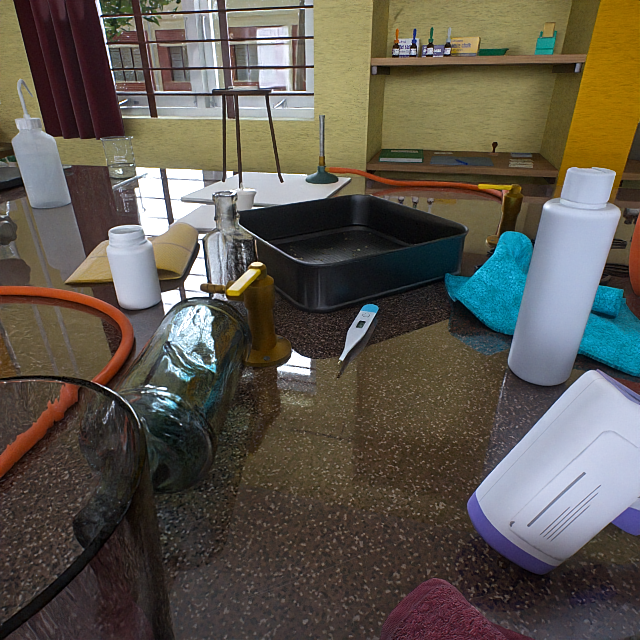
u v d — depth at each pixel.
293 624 0.215
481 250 0.672
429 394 0.369
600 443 0.198
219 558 0.245
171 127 2.395
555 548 0.216
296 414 0.349
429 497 0.279
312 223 0.725
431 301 0.522
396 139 2.645
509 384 0.381
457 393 0.370
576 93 1.900
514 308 0.473
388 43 2.436
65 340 0.451
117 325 0.477
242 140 2.329
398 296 0.534
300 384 0.383
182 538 0.256
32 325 0.479
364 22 1.955
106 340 0.450
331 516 0.268
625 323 0.463
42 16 2.163
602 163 1.965
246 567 0.240
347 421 0.341
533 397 0.365
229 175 1.204
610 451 0.197
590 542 0.251
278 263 0.521
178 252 0.622
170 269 0.578
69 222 0.822
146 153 2.500
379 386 0.380
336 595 0.227
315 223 0.728
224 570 0.239
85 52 2.189
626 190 1.010
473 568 0.239
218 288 0.406
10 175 1.101
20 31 2.368
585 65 1.825
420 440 0.323
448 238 0.542
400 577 0.235
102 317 0.494
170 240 0.646
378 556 0.245
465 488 0.285
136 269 0.486
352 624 0.215
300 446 0.319
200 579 0.235
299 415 0.348
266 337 0.411
